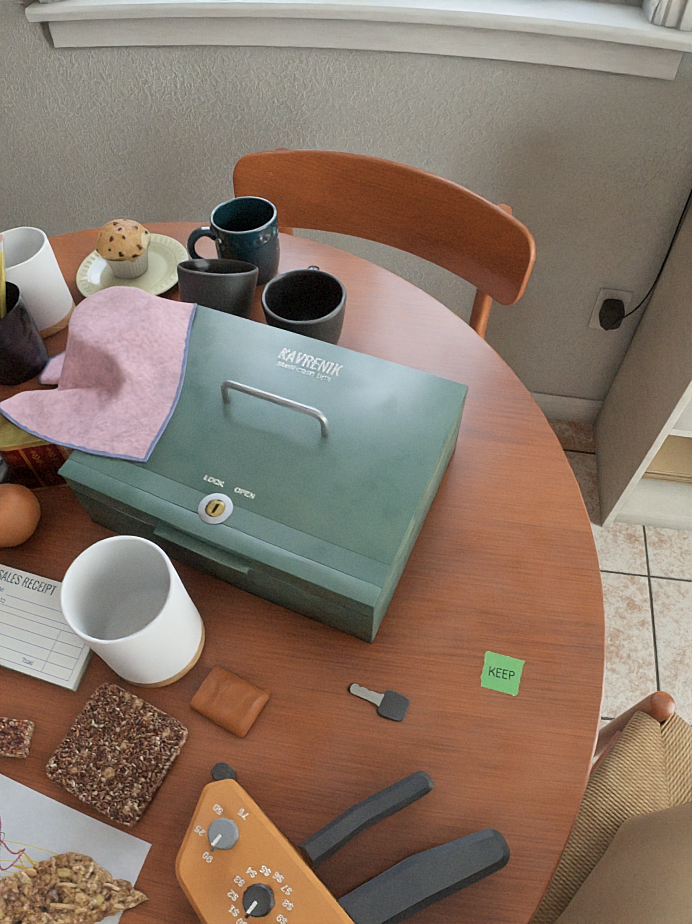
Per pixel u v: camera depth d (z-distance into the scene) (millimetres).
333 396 588
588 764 469
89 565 479
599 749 940
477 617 549
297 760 477
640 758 735
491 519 610
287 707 504
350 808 430
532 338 1450
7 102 1172
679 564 1373
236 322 652
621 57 923
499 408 695
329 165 999
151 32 1016
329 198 1039
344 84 1057
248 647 535
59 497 631
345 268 849
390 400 584
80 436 563
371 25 957
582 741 480
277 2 927
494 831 416
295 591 513
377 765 474
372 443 554
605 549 1403
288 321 668
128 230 784
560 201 1163
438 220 972
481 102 1041
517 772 468
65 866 421
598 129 1037
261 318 790
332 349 625
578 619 544
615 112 1007
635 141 1039
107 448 552
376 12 913
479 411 693
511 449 661
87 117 1179
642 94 973
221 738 488
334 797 460
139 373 597
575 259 1259
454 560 584
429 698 506
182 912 410
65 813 450
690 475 1375
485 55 964
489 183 1162
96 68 1094
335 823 422
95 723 486
